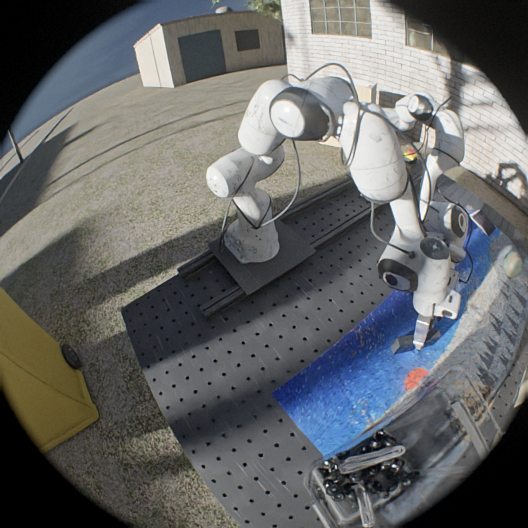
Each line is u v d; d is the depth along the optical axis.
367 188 0.438
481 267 0.853
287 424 0.616
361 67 3.191
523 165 1.784
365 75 3.247
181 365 0.763
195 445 0.586
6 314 0.835
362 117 0.357
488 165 2.340
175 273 1.946
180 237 2.203
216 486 0.503
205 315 0.816
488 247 0.917
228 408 0.658
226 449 0.578
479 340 0.660
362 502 0.386
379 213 1.111
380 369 0.680
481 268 0.850
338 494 0.426
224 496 0.485
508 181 2.139
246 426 0.620
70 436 1.080
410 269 0.500
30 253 2.447
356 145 0.391
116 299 1.833
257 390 0.688
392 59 2.629
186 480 1.002
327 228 1.073
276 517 0.432
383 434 0.522
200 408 0.660
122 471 0.996
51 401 0.877
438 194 1.190
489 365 0.591
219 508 0.890
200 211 2.408
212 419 0.640
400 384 0.638
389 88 3.059
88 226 2.550
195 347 0.789
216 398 0.679
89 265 2.121
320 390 0.668
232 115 4.303
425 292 0.505
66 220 2.757
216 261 1.006
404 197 0.494
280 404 0.654
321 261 0.964
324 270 0.937
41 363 0.980
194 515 0.850
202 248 2.087
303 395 0.665
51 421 0.916
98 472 0.958
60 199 3.260
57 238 2.525
